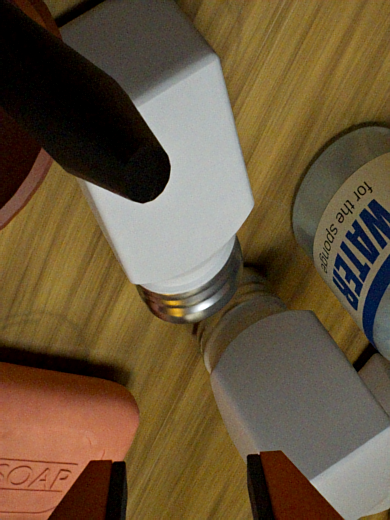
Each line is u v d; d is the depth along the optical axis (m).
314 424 0.287
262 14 0.277
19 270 0.278
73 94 0.092
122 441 0.320
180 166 0.230
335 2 0.291
